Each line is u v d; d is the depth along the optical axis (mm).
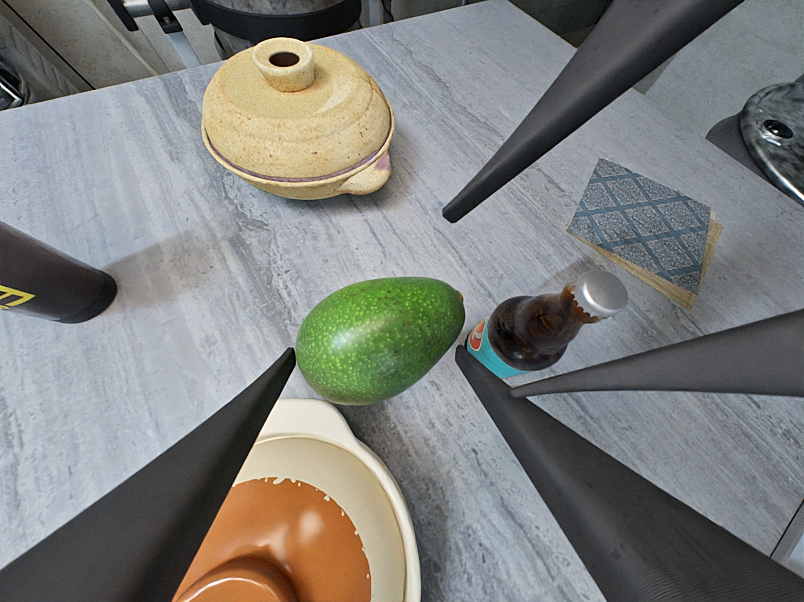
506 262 372
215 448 69
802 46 1020
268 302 322
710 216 439
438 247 373
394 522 193
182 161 396
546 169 454
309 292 331
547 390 80
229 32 603
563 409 300
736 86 1191
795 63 1049
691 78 1288
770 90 631
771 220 449
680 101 1356
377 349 108
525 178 441
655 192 448
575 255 387
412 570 178
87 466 246
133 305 307
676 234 415
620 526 57
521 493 265
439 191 414
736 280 393
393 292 119
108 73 884
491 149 462
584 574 244
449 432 282
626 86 87
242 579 134
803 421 317
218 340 300
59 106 420
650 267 385
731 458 294
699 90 1286
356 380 110
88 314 290
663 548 53
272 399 101
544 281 365
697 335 351
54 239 331
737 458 295
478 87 531
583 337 337
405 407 288
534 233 397
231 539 153
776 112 640
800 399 328
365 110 312
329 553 157
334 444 215
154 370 282
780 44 1055
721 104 1252
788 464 297
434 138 461
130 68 902
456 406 293
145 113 429
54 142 391
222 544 151
